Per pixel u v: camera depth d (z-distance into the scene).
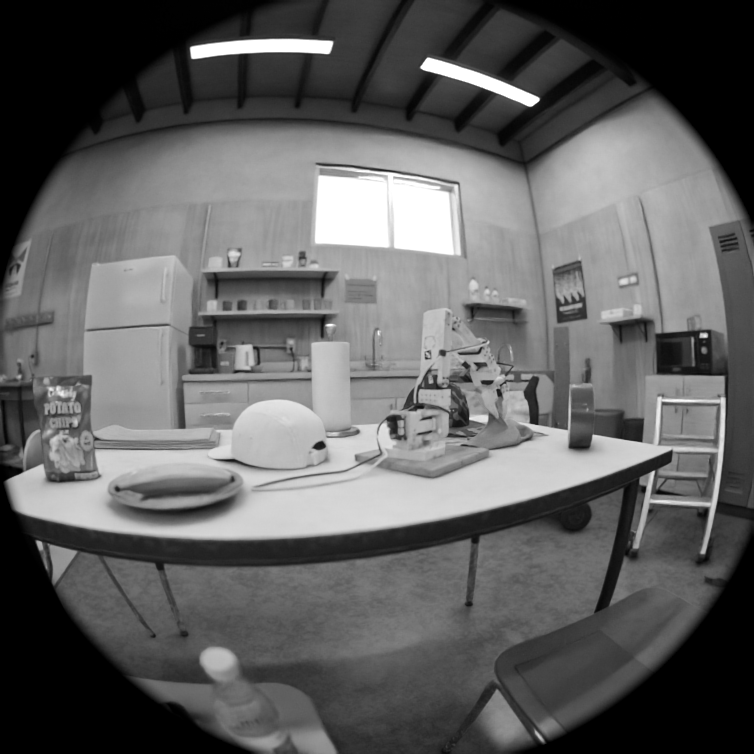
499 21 1.623
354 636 1.010
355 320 3.075
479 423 0.964
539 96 2.406
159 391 1.912
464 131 3.430
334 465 0.618
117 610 0.841
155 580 1.157
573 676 0.322
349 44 2.078
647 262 2.319
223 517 0.356
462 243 3.442
